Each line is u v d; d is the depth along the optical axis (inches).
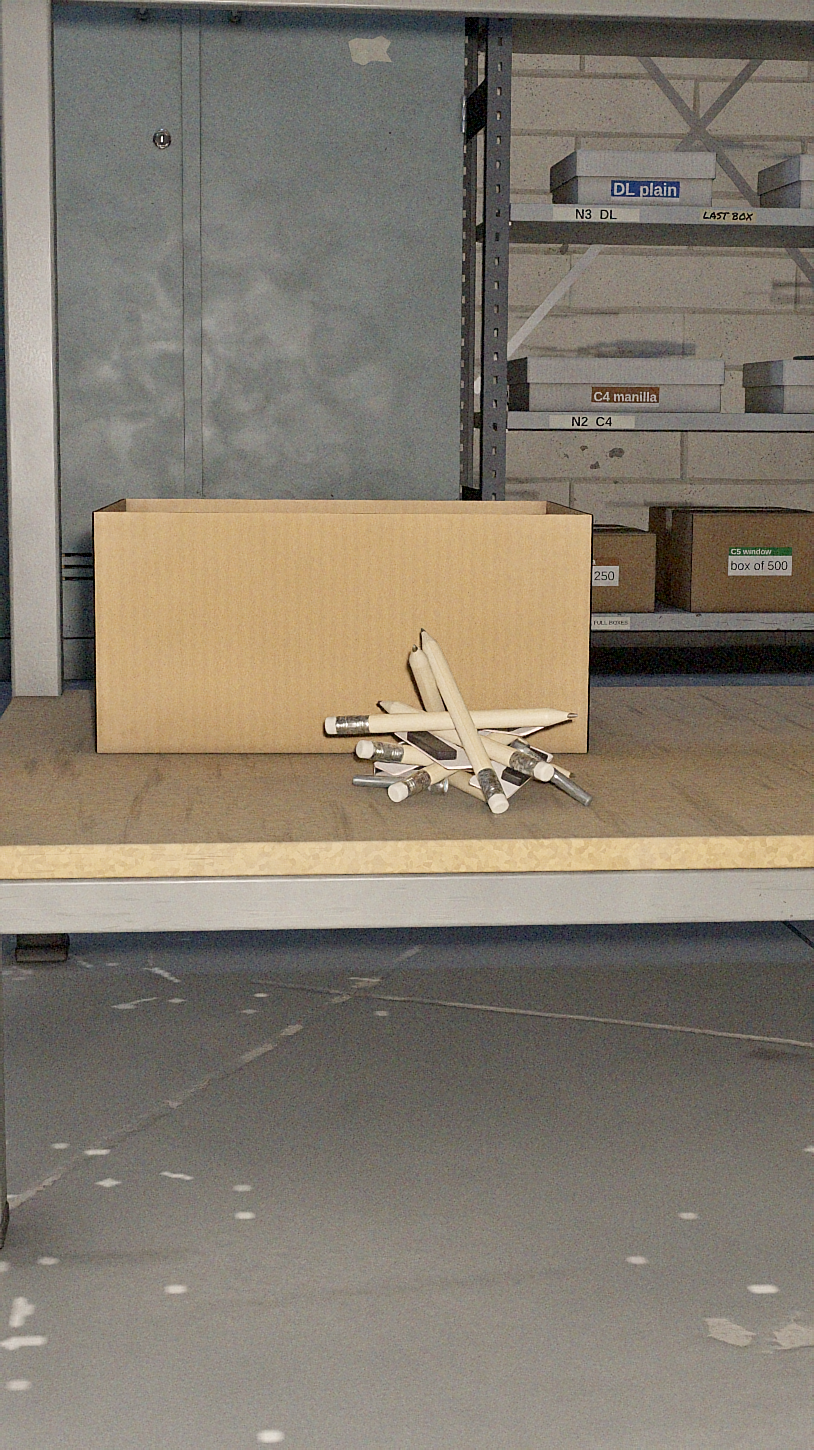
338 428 138.62
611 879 43.82
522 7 64.37
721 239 151.28
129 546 53.26
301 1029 59.56
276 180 135.89
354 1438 35.61
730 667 149.38
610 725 59.96
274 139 135.50
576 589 54.00
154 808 46.58
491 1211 45.92
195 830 44.11
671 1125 51.64
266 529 53.36
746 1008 62.06
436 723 48.47
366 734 54.27
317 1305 40.96
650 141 157.07
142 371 136.77
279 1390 37.35
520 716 48.05
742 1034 59.40
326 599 53.70
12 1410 36.52
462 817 45.79
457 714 47.84
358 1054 57.25
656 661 152.81
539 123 156.03
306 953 68.08
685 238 150.69
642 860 43.75
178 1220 45.26
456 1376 37.96
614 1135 50.88
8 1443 35.34
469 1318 40.42
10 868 42.40
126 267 135.71
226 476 138.32
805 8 65.26
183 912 42.98
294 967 66.32
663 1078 55.35
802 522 144.41
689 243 154.82
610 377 141.78
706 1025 60.27
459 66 136.03
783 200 145.16
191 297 136.27
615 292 158.46
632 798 48.28
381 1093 53.93
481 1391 37.38
